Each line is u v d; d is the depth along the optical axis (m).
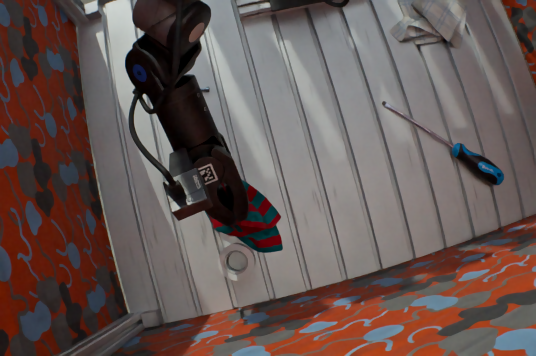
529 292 0.317
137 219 0.736
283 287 0.715
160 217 0.730
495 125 0.745
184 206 0.460
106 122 0.750
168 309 0.711
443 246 0.732
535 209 0.725
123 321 0.615
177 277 0.718
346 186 0.734
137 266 0.720
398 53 0.762
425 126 0.745
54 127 0.598
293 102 0.752
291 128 0.746
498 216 0.729
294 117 0.748
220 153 0.558
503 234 0.647
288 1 0.736
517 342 0.231
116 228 0.728
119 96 0.756
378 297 0.516
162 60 0.488
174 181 0.448
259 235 0.711
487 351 0.238
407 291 0.498
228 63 0.761
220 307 0.712
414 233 0.723
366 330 0.389
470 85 0.754
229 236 0.726
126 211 0.732
